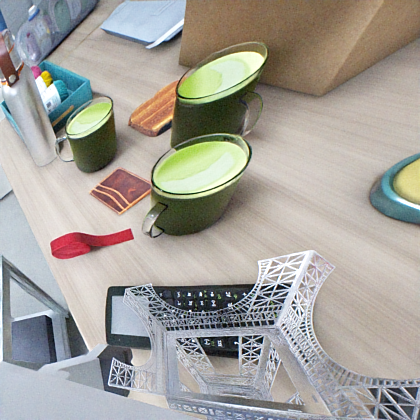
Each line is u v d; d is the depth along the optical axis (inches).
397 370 6.53
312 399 2.12
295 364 2.41
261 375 3.08
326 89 10.03
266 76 11.74
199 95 10.38
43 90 22.33
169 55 17.02
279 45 10.64
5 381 2.43
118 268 12.60
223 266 9.88
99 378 3.25
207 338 8.50
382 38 8.75
